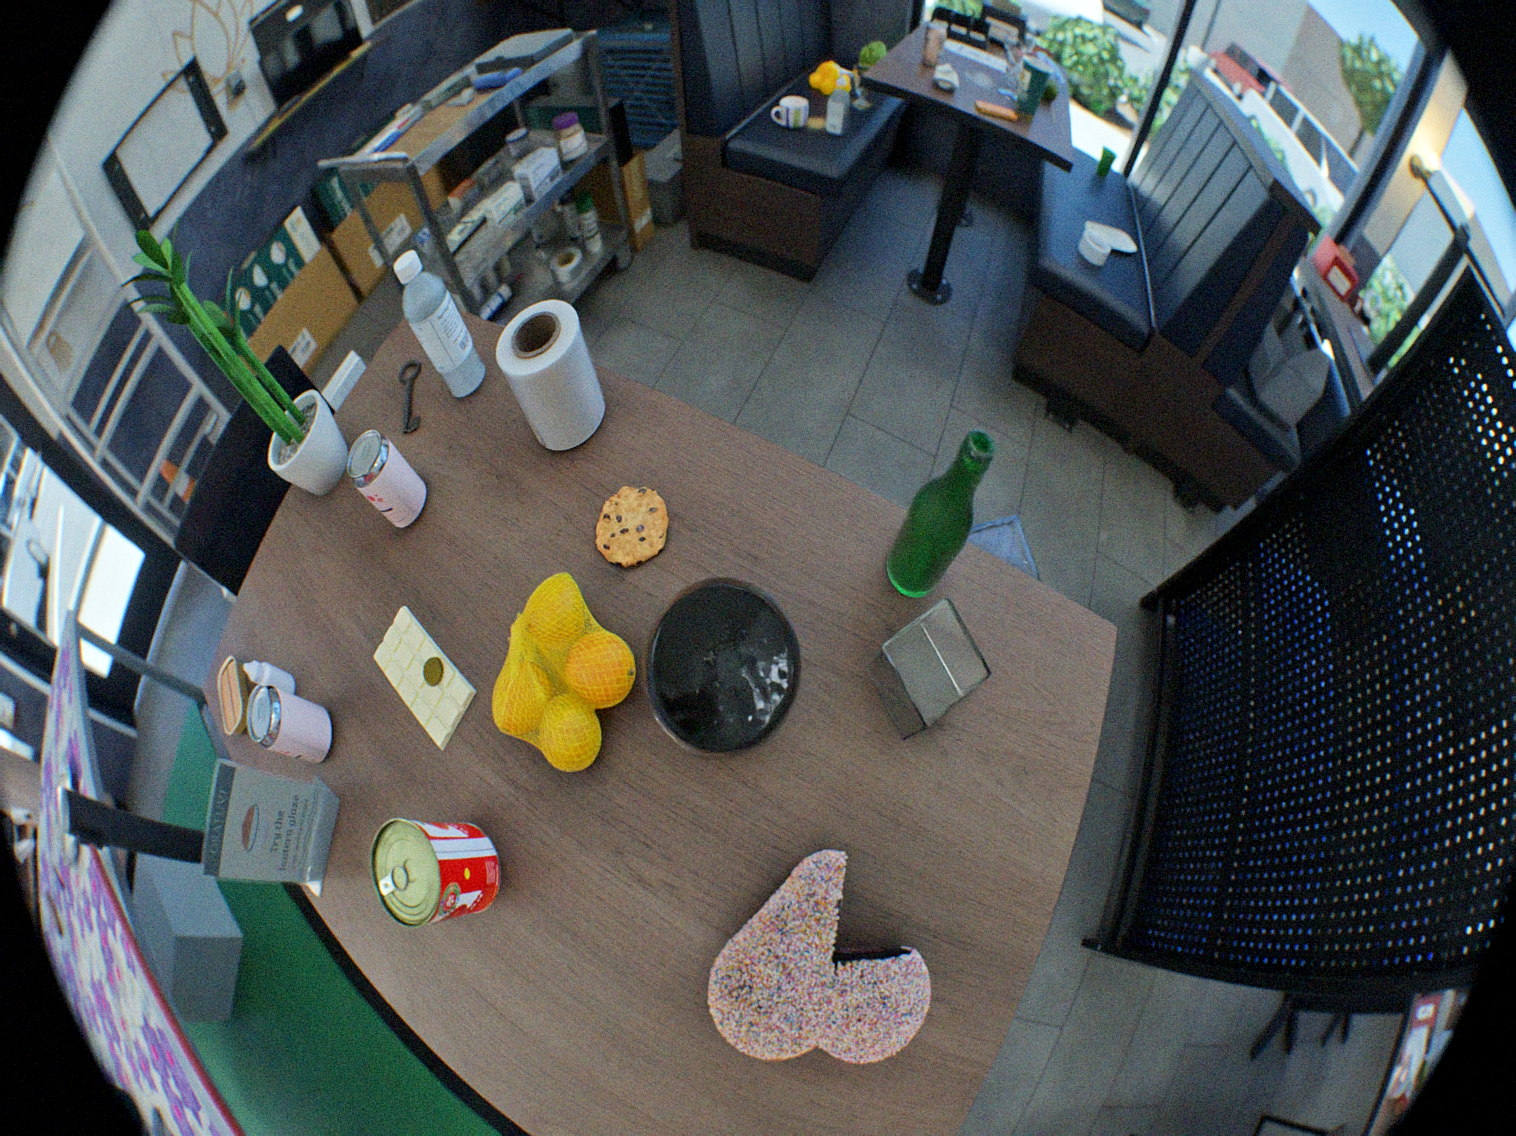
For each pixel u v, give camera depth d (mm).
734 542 552
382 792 431
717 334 1681
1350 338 848
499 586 529
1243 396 1094
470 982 363
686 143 1475
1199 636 1032
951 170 1371
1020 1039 873
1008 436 1542
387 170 800
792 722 482
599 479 581
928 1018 366
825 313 1726
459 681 479
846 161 1386
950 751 469
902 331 1702
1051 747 466
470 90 919
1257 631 792
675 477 582
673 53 1200
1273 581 768
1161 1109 675
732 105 1399
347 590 521
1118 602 1326
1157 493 1479
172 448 1088
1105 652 503
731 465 588
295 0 735
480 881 374
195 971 415
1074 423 1576
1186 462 1384
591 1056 346
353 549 544
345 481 585
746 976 336
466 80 991
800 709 487
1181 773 930
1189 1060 729
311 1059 552
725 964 349
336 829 406
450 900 322
